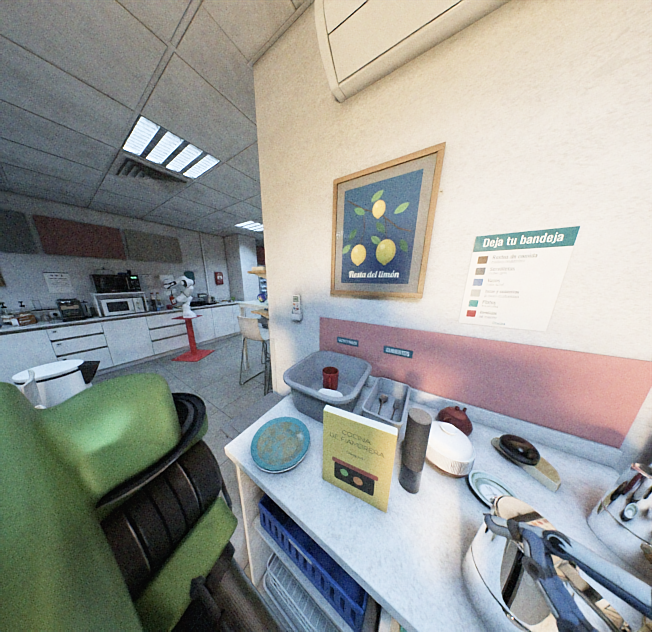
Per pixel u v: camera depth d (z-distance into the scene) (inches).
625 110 15.69
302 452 20.46
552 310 20.19
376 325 31.74
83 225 104.73
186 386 93.15
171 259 142.15
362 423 14.96
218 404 79.67
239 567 8.24
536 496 17.08
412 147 24.30
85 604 2.26
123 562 5.98
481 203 21.71
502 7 18.16
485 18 18.87
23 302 92.84
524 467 19.44
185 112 45.62
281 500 16.81
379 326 31.48
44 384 54.42
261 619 7.27
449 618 10.94
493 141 20.22
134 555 6.21
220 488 9.39
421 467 16.53
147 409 6.41
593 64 16.09
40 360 86.30
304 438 22.42
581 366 19.74
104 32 30.85
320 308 38.05
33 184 79.90
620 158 16.25
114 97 42.12
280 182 37.40
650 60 14.71
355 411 28.13
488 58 19.28
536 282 20.44
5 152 59.81
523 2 17.44
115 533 6.13
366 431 14.92
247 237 171.78
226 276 183.85
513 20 17.95
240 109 45.12
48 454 4.31
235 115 46.49
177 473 7.95
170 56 34.41
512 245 20.91
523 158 19.29
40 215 93.76
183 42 32.14
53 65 35.69
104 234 111.80
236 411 75.42
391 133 25.29
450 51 20.69
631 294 17.29
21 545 2.37
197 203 99.85
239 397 84.40
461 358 25.72
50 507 2.94
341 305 35.11
